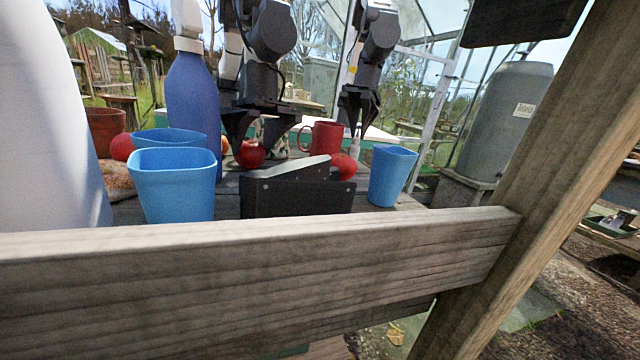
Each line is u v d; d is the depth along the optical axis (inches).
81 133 6.76
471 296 10.37
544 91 62.56
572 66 7.21
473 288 10.28
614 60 6.41
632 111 6.31
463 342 10.75
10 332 4.07
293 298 6.19
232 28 22.81
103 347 4.87
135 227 4.67
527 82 61.71
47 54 5.53
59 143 5.96
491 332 11.00
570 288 58.50
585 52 6.94
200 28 10.78
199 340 5.72
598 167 7.11
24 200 5.65
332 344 25.81
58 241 4.03
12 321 4.00
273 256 5.30
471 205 75.15
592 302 54.90
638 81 6.03
